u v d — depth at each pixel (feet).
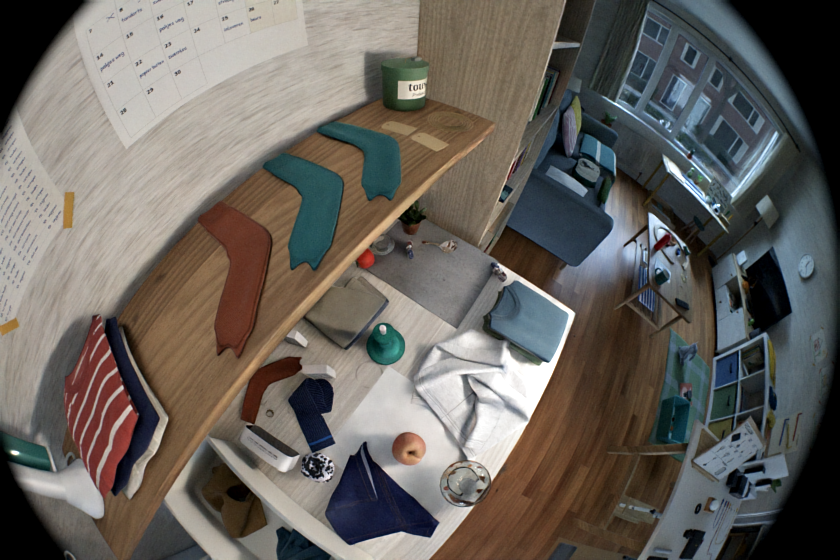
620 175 8.294
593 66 5.971
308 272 0.920
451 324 2.367
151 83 0.435
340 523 1.532
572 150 5.808
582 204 4.172
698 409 3.980
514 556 2.987
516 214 5.357
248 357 0.768
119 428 0.416
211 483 1.357
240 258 0.922
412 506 1.588
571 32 1.806
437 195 2.727
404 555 1.426
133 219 0.704
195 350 0.760
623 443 3.918
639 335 5.089
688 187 5.461
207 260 0.934
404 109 1.470
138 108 0.456
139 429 0.488
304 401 1.959
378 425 1.953
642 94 5.557
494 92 1.491
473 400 2.057
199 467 1.504
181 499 1.240
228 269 0.916
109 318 0.735
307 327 2.312
